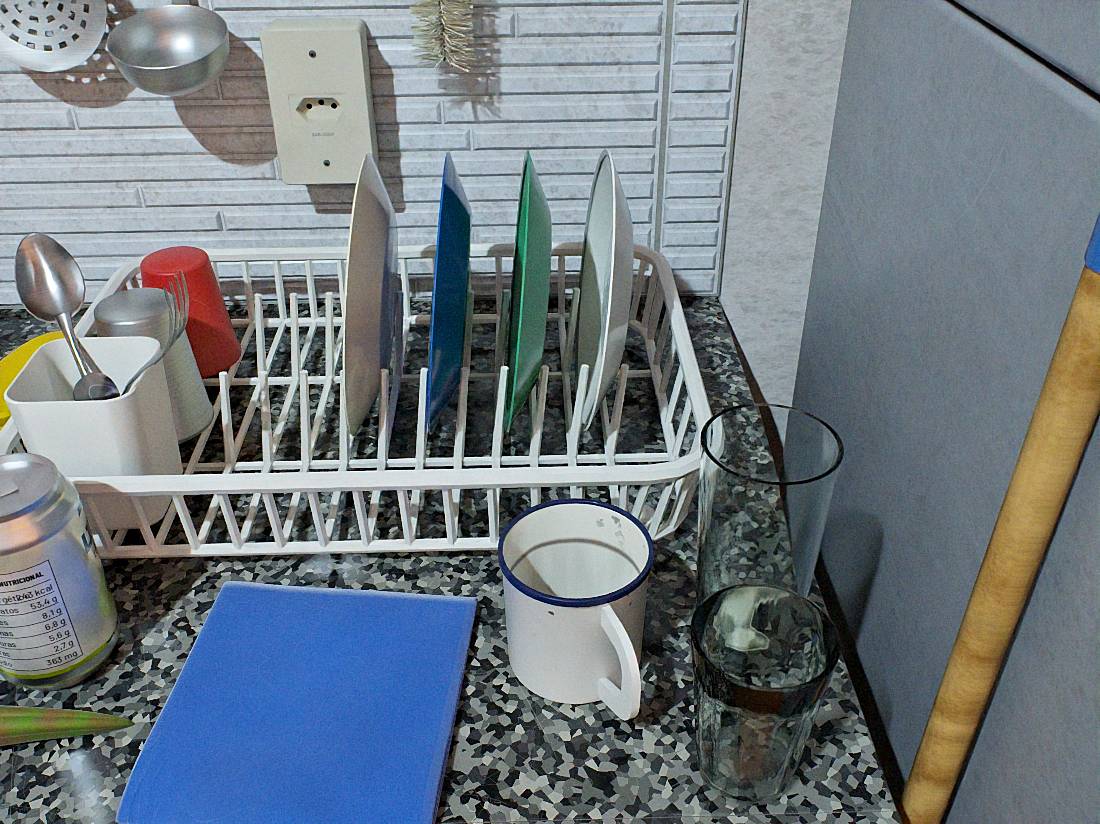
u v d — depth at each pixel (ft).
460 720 1.800
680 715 1.806
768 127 2.836
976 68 1.727
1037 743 1.565
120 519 2.095
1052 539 1.507
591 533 1.909
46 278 2.158
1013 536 1.452
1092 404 1.318
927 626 1.992
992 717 1.717
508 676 1.882
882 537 2.237
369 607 1.984
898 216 2.102
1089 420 1.335
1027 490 1.409
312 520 2.251
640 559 1.835
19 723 1.737
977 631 1.557
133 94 2.717
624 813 1.646
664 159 2.864
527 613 1.730
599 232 2.501
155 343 2.111
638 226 2.970
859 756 1.733
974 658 1.582
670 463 1.974
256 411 2.605
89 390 1.924
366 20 2.627
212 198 2.878
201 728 1.753
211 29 2.561
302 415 2.259
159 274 2.490
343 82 2.575
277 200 2.887
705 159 2.853
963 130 1.783
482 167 2.850
